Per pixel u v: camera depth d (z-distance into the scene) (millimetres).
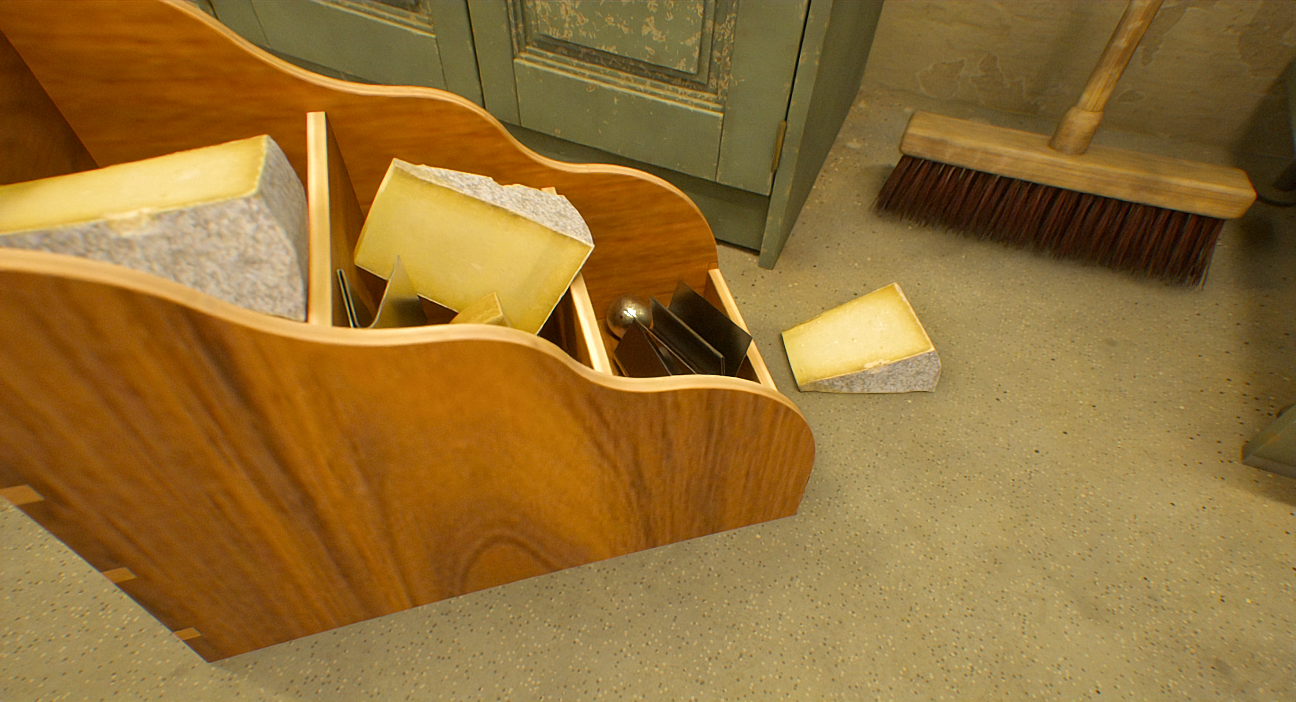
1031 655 569
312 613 534
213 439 381
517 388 412
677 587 587
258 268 366
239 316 335
